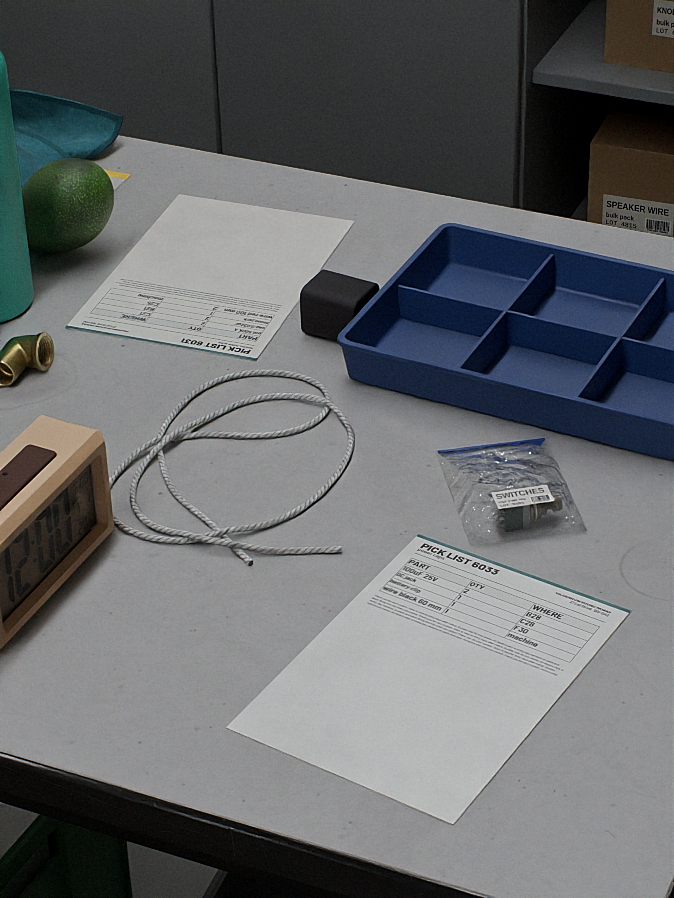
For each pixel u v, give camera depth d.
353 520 1.417
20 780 1.250
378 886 1.174
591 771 1.224
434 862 1.170
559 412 1.476
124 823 1.233
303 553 1.389
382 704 1.271
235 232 1.725
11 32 3.224
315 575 1.372
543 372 1.546
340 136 3.088
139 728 1.262
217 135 3.175
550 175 3.145
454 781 1.218
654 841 1.179
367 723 1.259
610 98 3.350
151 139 3.225
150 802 1.216
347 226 1.728
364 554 1.388
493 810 1.201
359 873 1.175
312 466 1.467
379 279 1.663
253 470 1.465
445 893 1.157
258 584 1.366
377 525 1.412
